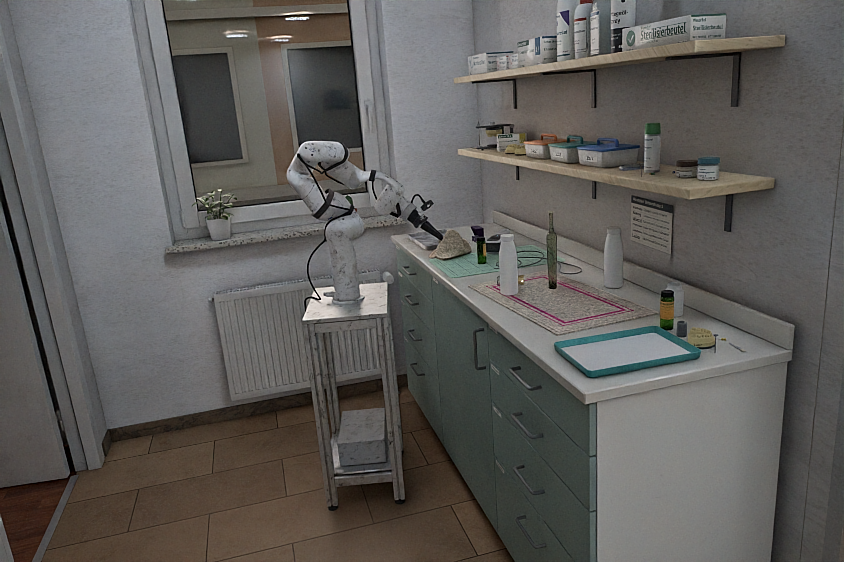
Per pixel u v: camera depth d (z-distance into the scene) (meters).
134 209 2.916
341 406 3.321
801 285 1.446
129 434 3.148
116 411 3.114
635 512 1.469
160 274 3.015
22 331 2.644
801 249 1.431
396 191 2.479
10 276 2.581
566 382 1.413
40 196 2.629
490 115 3.083
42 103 2.717
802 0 1.337
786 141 1.428
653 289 1.934
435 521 2.366
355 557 2.212
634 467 1.436
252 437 3.078
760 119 1.490
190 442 3.077
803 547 1.553
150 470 2.860
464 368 2.223
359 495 2.558
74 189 2.830
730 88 1.567
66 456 3.037
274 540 2.331
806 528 1.535
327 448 2.398
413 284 2.798
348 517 2.428
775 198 1.481
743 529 1.578
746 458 1.522
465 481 2.428
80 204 2.851
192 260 3.039
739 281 1.632
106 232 2.907
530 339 1.647
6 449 2.759
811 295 1.423
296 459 2.855
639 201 1.996
